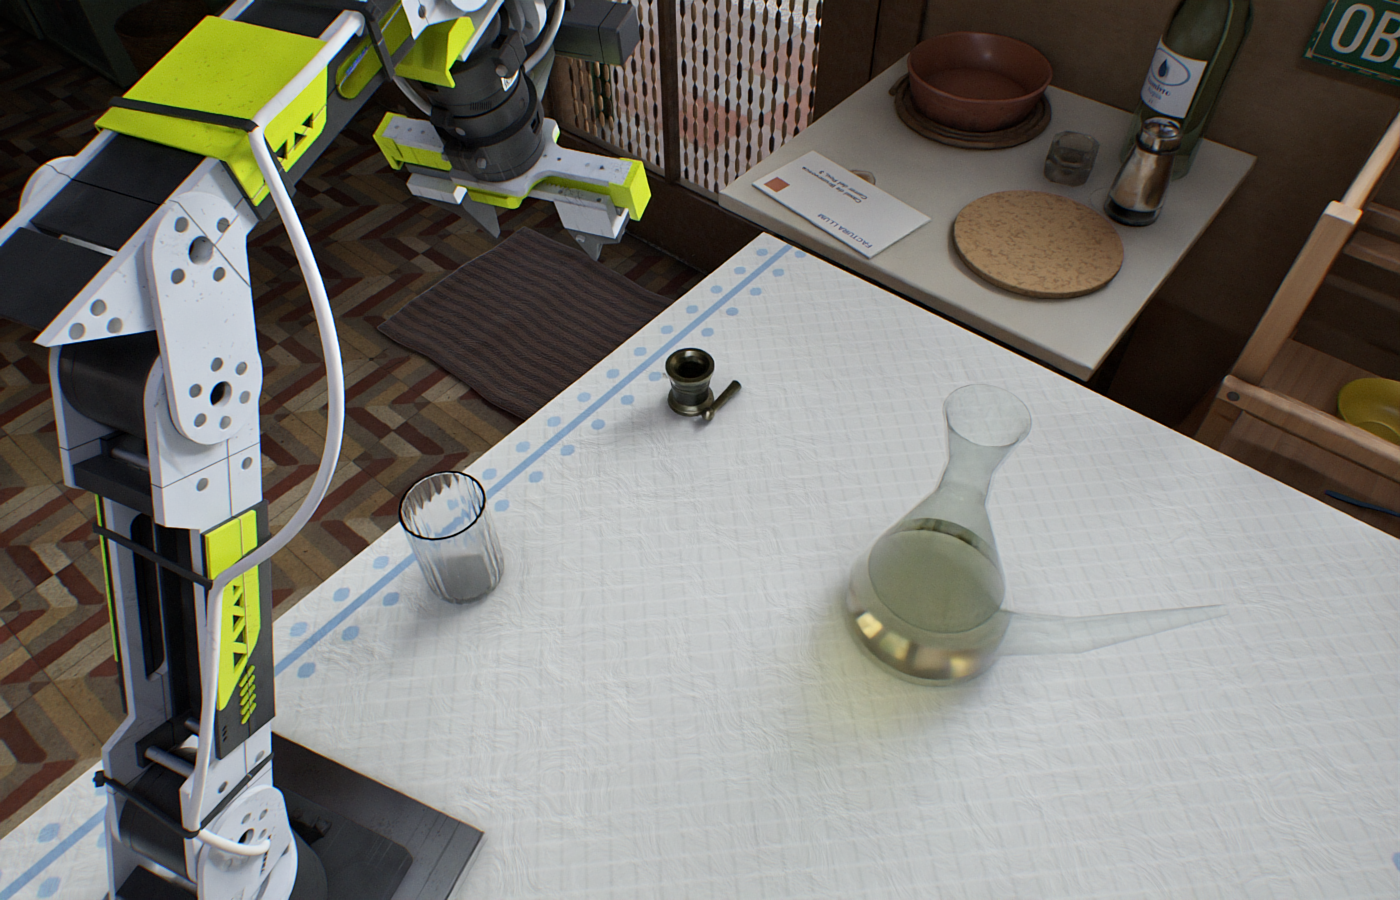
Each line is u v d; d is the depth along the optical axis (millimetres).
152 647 496
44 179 371
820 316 998
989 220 1135
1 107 2766
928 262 1103
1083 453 870
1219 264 1395
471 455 1866
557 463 874
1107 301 1053
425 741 702
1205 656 736
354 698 725
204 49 408
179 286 367
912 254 1113
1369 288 1278
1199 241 1394
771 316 999
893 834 653
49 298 341
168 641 495
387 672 739
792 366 950
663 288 2184
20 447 1902
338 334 2102
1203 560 793
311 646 755
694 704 717
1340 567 786
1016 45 1313
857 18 1548
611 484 856
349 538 1742
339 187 2471
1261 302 1387
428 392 1981
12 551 1737
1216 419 995
